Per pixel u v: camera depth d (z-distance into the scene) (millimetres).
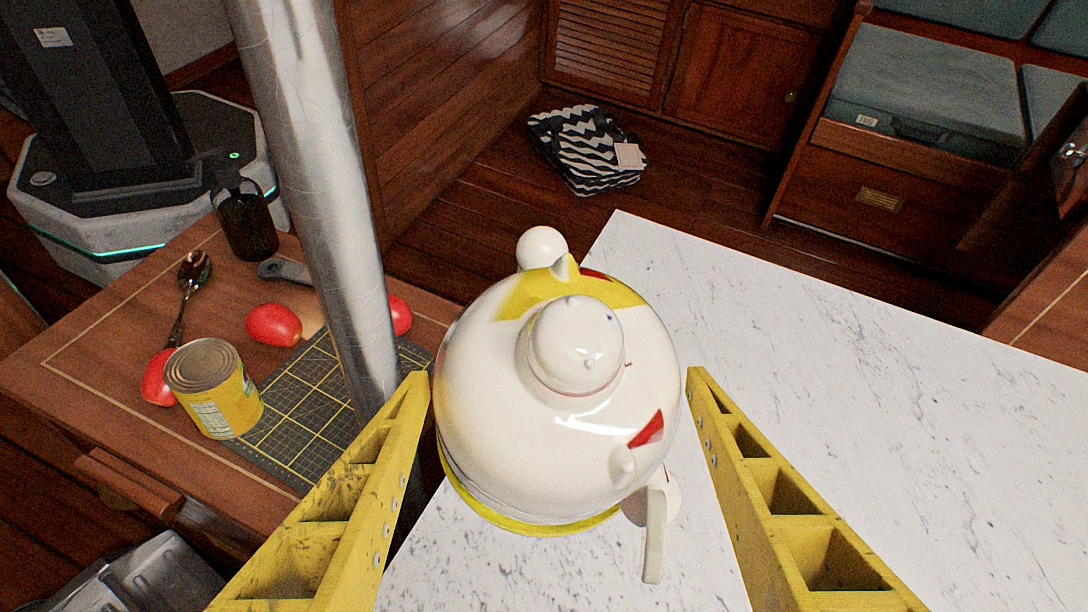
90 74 1122
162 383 711
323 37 230
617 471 124
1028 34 1740
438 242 1663
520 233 1714
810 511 100
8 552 1057
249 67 232
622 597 392
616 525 424
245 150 1448
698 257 616
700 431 133
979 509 454
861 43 1699
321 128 251
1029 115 1512
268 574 91
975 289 1708
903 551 427
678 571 406
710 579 404
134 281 869
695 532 425
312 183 269
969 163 1437
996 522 448
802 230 1821
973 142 1430
